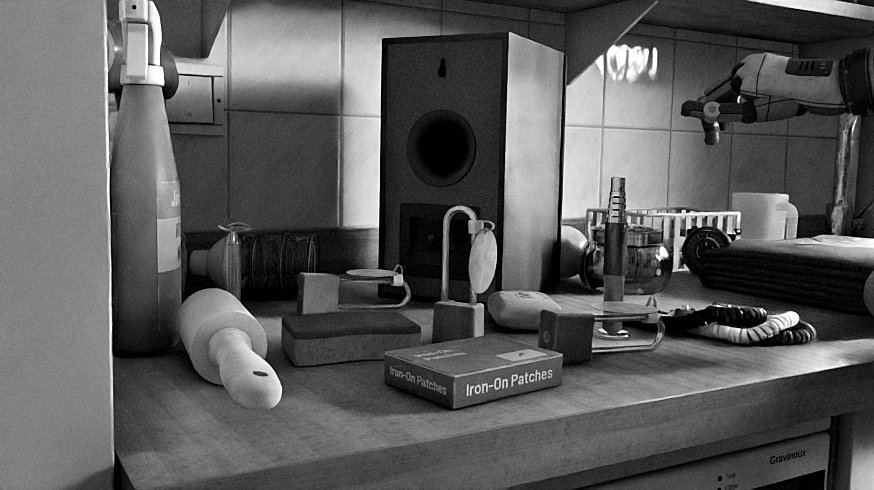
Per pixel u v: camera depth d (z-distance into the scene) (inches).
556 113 38.55
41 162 15.35
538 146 36.60
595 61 47.32
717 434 23.00
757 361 26.09
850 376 25.86
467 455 18.81
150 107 25.39
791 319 28.49
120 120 25.36
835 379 25.49
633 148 52.92
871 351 27.83
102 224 15.98
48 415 15.82
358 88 43.01
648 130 53.42
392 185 35.63
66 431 16.01
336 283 32.06
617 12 45.34
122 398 20.82
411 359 21.67
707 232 44.51
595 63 50.71
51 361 15.76
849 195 64.62
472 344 23.55
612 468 23.94
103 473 16.43
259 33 40.13
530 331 29.89
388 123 35.49
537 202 36.95
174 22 38.11
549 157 38.04
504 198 33.34
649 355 26.59
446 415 20.00
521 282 35.74
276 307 33.50
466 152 33.94
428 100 34.54
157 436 18.11
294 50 41.09
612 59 51.35
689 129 55.25
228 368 18.90
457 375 20.26
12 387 15.46
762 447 27.47
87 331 16.03
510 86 33.17
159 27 26.53
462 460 18.76
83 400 16.11
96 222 15.92
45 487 15.92
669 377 23.94
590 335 25.16
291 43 40.98
